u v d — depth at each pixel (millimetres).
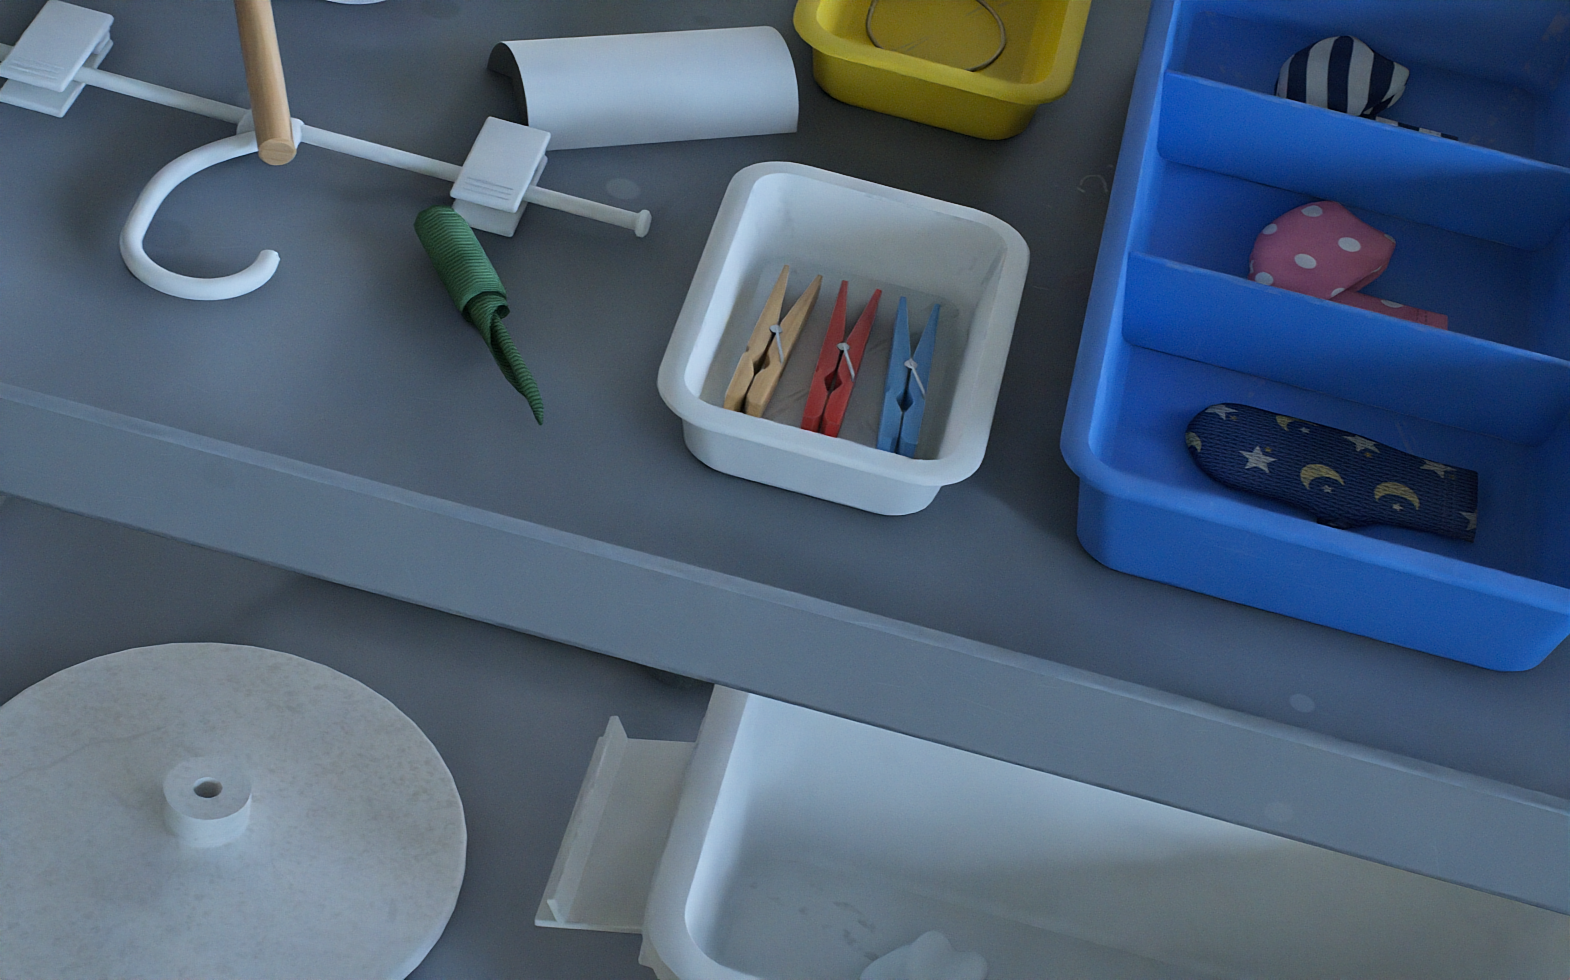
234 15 1034
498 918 1208
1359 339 956
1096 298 922
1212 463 930
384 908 1187
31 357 887
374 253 951
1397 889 1206
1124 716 833
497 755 1273
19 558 1312
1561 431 957
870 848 1246
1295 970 1240
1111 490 857
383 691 1290
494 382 914
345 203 967
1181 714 828
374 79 1020
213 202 956
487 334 910
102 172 957
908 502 890
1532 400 958
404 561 851
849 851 1249
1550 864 836
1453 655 888
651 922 1058
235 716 1248
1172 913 1235
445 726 1281
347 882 1193
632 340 940
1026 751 850
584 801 1145
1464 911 1205
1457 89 1124
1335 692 875
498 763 1270
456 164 993
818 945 1221
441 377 912
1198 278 953
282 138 952
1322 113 1034
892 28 1092
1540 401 958
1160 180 1048
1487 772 861
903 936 1232
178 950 1155
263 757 1233
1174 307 962
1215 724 828
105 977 1142
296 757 1236
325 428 886
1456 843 839
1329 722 865
